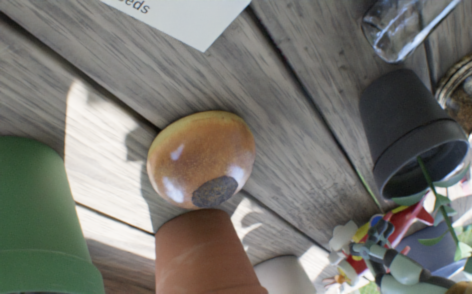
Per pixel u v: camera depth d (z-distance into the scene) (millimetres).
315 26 302
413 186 396
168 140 330
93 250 465
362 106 383
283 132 396
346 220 631
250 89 335
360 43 331
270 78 332
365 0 295
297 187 494
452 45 369
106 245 465
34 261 240
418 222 766
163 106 320
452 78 394
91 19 243
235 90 331
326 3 288
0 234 243
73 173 348
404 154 330
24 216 258
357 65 351
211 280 412
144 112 319
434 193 348
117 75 283
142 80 293
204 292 405
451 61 389
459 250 308
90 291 263
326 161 466
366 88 381
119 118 315
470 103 389
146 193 406
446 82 401
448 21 341
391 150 339
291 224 594
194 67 299
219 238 444
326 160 464
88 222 416
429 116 338
